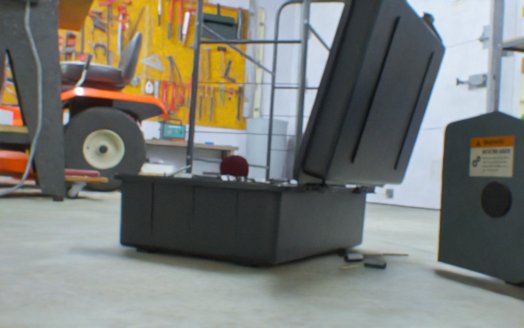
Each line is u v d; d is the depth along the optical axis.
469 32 3.688
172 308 0.587
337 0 3.648
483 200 0.915
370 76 0.869
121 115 3.470
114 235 1.212
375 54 0.859
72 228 1.299
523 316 0.654
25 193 2.747
